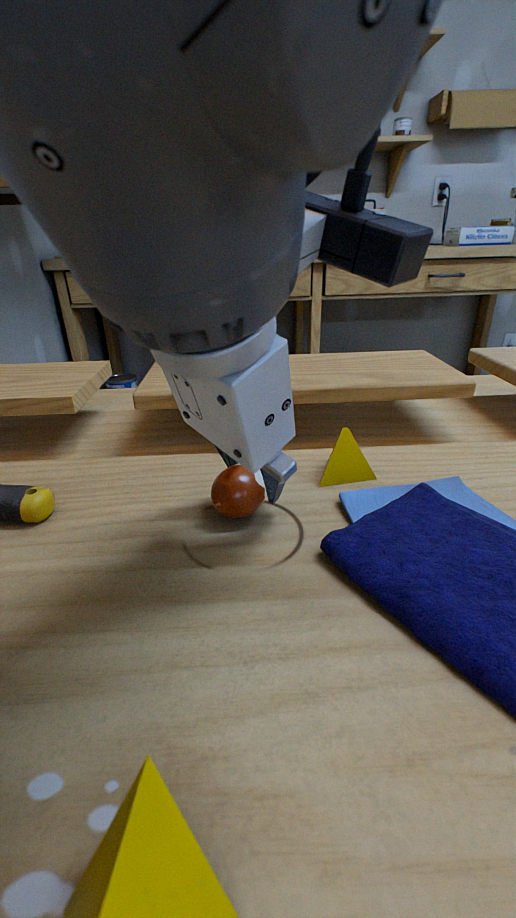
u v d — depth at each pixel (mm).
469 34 1736
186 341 179
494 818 168
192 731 201
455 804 172
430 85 1805
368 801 174
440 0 97
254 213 138
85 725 204
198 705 212
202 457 454
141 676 227
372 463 432
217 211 130
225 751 192
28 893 152
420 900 148
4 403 434
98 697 217
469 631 228
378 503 358
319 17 74
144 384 462
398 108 1825
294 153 101
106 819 170
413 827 166
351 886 151
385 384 442
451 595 248
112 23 81
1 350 1262
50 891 152
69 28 82
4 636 252
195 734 199
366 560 279
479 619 233
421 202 2000
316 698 213
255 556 310
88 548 323
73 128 101
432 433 493
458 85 1808
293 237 164
